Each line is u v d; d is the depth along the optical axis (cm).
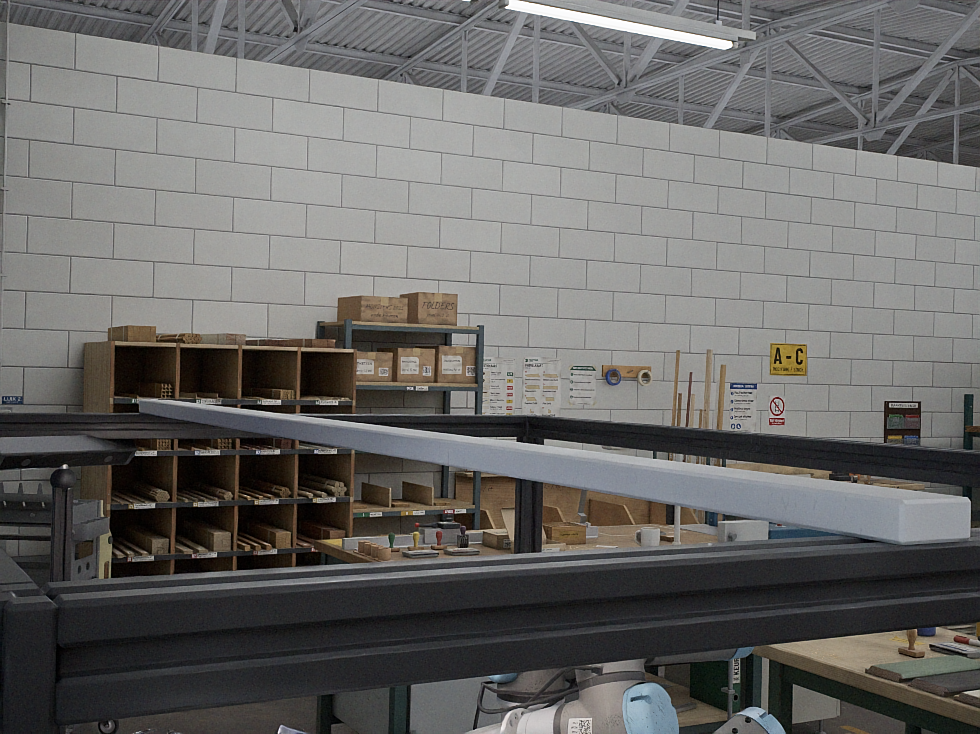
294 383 642.7
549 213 797.1
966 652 321.1
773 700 334.3
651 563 37.5
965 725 279.8
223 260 692.8
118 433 142.6
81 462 139.7
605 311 818.7
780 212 892.2
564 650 35.9
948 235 976.4
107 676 29.7
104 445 141.2
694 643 38.2
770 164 888.0
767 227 886.4
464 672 34.3
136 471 668.3
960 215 982.9
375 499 711.3
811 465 120.4
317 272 720.5
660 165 840.0
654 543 498.4
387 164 741.3
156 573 633.4
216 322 691.0
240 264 697.5
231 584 31.8
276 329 708.0
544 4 621.3
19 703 28.7
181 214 681.3
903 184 952.1
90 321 658.0
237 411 114.1
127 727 545.4
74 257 654.0
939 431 972.7
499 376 779.3
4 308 637.3
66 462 138.2
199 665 30.8
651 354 837.1
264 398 653.9
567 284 804.0
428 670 33.8
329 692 32.5
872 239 936.6
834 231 917.8
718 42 675.5
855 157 927.6
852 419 927.6
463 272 766.7
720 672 527.8
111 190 663.0
